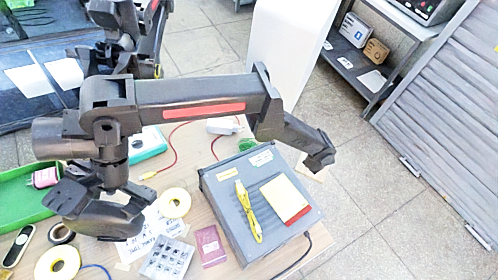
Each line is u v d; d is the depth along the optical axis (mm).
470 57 1466
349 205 1722
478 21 1392
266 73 431
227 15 2833
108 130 330
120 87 342
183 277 558
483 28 1381
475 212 1726
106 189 421
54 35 1353
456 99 1602
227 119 828
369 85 2197
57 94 1590
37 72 1449
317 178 736
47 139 333
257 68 408
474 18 1402
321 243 644
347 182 1824
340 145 2009
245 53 2494
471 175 1670
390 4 1738
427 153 1868
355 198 1759
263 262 599
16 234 557
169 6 815
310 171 745
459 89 1571
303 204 581
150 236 594
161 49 2345
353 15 2460
